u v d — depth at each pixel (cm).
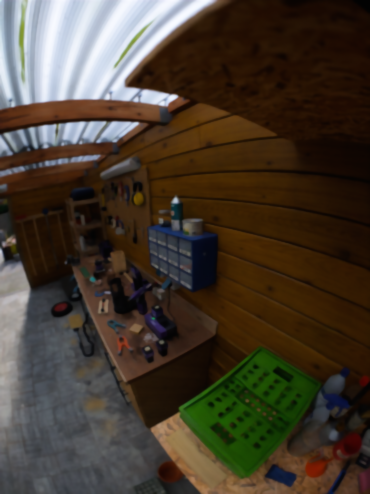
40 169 200.1
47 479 67.4
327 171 41.0
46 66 37.4
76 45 28.6
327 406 37.6
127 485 76.6
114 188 185.9
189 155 91.5
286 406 51.0
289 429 40.3
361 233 37.1
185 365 109.2
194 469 38.8
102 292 166.0
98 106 73.0
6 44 15.4
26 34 14.9
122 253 202.3
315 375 57.5
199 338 109.7
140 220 158.5
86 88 62.9
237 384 67.7
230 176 75.0
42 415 125.6
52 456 89.3
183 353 100.1
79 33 23.3
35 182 262.0
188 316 130.3
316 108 20.6
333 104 16.6
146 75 18.3
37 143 115.6
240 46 10.6
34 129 87.8
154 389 101.7
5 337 223.0
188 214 107.1
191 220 94.3
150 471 88.9
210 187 86.9
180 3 16.0
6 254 589.7
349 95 11.6
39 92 53.3
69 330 248.3
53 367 184.6
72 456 93.9
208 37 9.9
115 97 78.3
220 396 61.7
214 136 73.8
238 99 25.3
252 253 77.2
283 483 25.8
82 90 64.8
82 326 252.6
